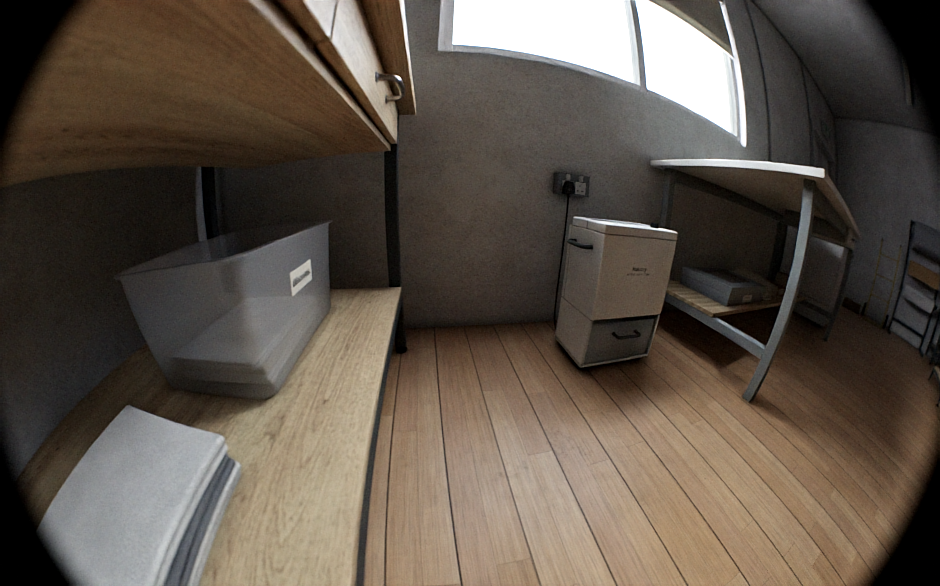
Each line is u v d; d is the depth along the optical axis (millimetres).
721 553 226
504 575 306
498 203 1039
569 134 970
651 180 1085
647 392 751
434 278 1109
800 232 418
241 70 139
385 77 365
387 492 464
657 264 773
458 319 1190
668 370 850
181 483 129
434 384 823
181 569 63
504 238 1093
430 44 767
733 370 789
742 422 536
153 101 103
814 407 451
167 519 87
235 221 879
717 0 645
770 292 966
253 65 139
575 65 888
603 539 349
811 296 1090
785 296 494
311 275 545
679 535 307
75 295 187
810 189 351
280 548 153
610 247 726
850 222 414
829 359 662
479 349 1024
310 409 354
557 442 604
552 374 875
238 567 113
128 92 65
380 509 423
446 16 749
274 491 214
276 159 610
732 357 875
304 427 319
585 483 482
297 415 338
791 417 468
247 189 846
